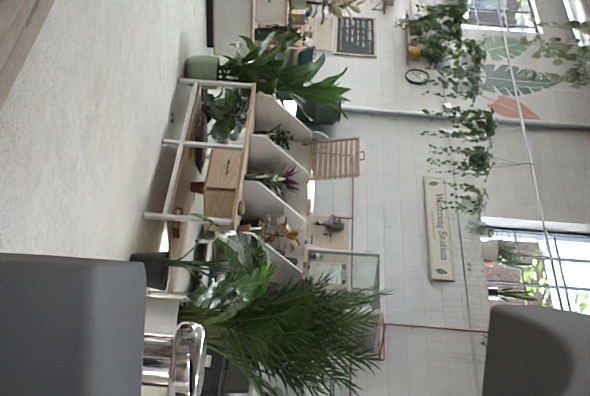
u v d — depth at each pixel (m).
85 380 0.076
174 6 6.773
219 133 7.840
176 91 7.198
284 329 5.871
